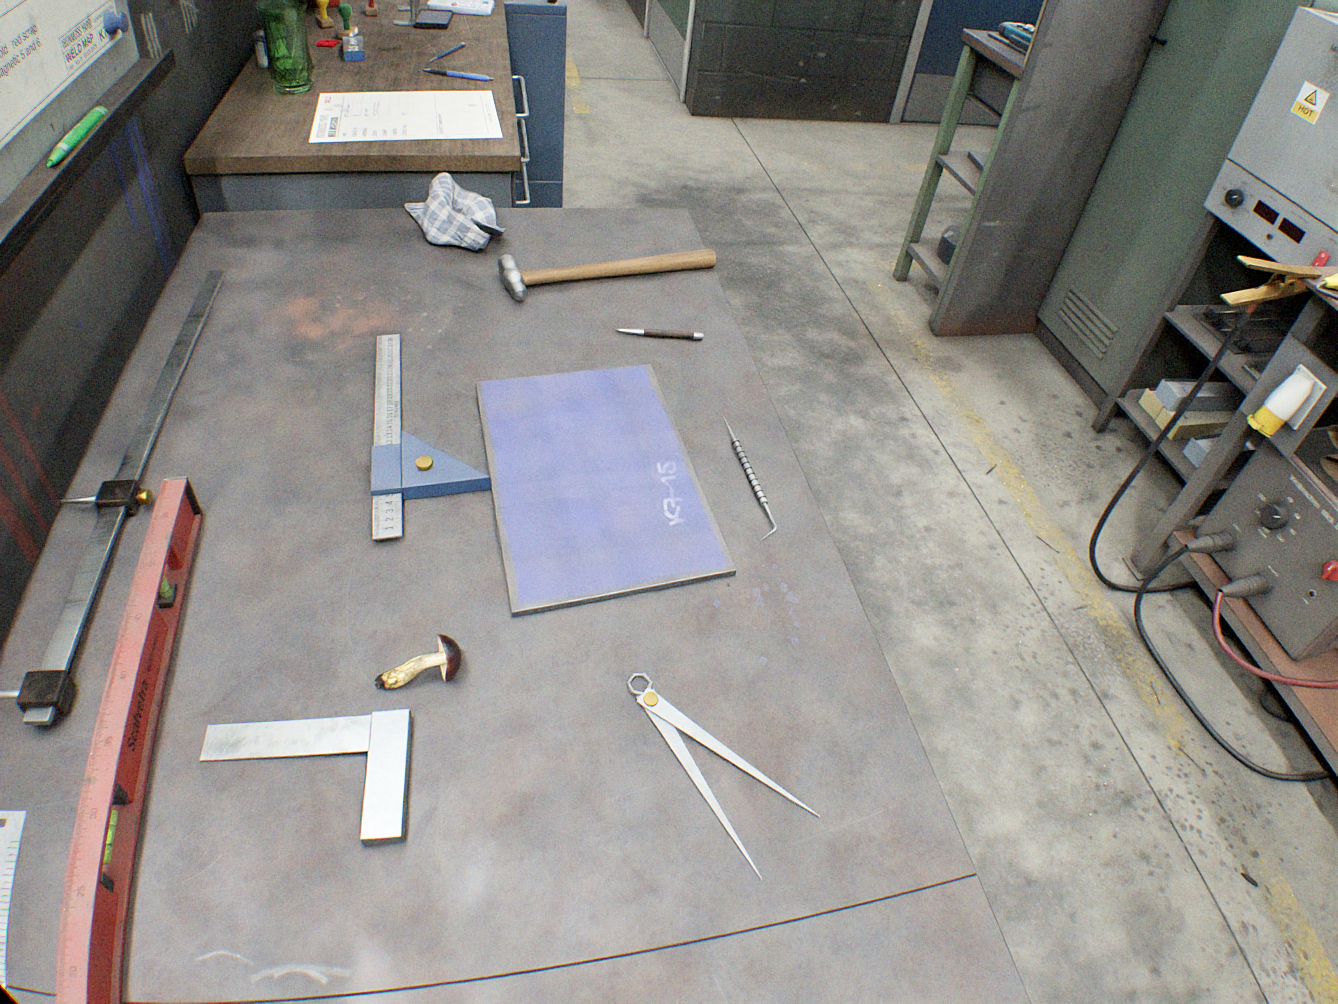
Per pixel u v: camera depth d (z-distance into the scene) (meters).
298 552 0.673
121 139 0.946
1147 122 2.088
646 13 4.750
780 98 3.908
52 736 0.514
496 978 0.447
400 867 0.491
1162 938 1.218
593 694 0.606
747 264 2.814
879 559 1.831
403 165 1.198
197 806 0.498
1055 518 1.998
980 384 2.412
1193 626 1.764
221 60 1.336
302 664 0.593
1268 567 1.554
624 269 1.065
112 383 0.909
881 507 1.961
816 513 0.780
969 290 2.484
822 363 2.402
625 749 0.575
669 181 3.269
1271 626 1.544
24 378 0.717
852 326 2.580
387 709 0.575
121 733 0.480
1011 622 1.729
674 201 3.133
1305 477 1.468
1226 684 1.644
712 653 0.646
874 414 2.241
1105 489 2.104
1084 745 1.507
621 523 0.731
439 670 0.606
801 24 3.693
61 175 0.670
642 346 0.961
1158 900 1.271
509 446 0.791
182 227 1.155
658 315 1.017
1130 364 2.147
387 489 0.719
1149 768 1.475
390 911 0.469
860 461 2.082
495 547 0.704
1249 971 1.171
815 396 2.274
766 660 0.647
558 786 0.548
